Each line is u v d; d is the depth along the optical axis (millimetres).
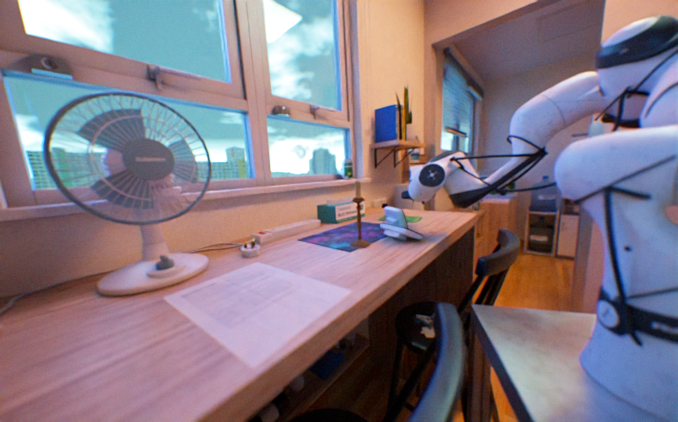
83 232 570
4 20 509
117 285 469
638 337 328
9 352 318
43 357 305
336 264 563
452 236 789
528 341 464
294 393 968
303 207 1088
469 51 2691
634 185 318
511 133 649
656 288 312
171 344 315
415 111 1919
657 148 301
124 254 629
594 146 353
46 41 553
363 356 1555
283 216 1007
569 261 3038
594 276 1505
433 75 2001
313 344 320
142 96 479
